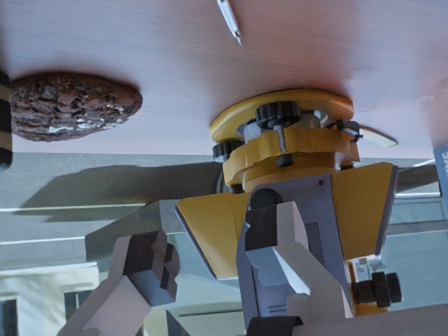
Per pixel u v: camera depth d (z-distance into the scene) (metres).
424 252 6.477
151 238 0.171
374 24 0.323
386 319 0.117
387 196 0.376
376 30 0.332
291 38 0.326
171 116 0.434
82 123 0.367
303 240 0.164
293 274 0.146
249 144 0.423
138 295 0.168
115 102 0.352
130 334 0.168
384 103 0.480
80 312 0.157
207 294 5.291
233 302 5.428
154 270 0.163
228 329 5.859
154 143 0.501
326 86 0.417
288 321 0.123
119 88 0.353
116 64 0.327
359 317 0.120
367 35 0.337
